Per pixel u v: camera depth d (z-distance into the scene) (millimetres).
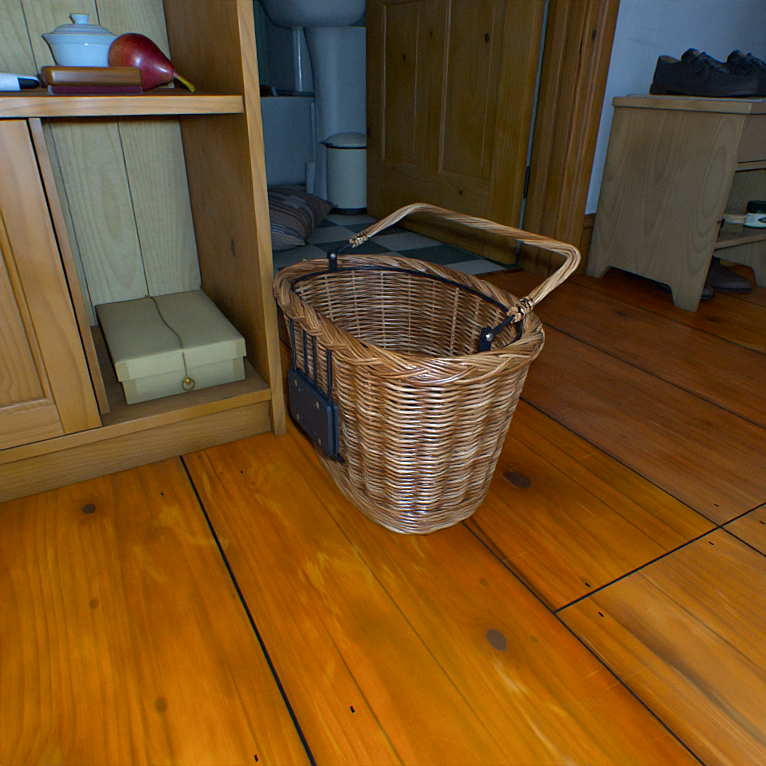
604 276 1675
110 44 819
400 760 489
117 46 752
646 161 1444
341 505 776
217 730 510
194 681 551
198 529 733
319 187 2545
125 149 1000
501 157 1651
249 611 623
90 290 1065
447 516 719
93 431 777
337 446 696
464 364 561
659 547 713
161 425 821
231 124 767
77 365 733
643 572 677
